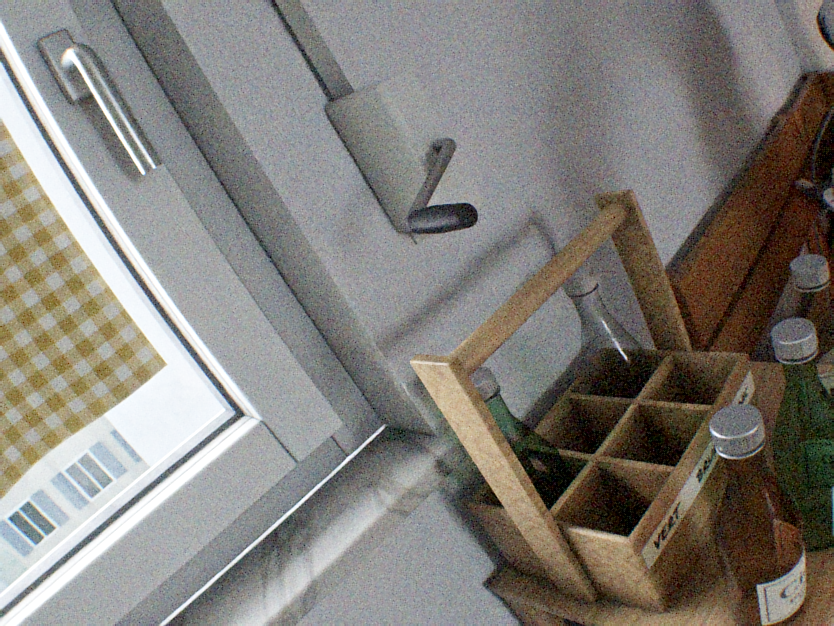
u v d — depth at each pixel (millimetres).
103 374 460
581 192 744
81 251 449
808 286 458
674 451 621
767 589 394
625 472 548
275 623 452
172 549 480
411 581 583
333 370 609
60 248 434
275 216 514
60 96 411
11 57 394
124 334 473
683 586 526
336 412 590
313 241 511
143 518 466
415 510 585
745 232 968
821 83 1449
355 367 607
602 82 782
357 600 541
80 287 446
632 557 468
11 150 402
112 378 464
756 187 1020
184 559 486
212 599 497
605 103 785
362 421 632
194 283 497
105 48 447
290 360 556
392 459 589
